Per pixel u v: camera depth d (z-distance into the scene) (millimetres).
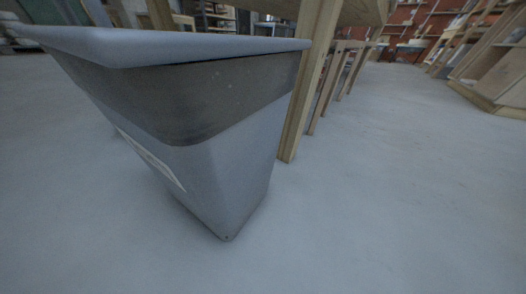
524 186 587
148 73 78
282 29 3923
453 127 991
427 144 809
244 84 135
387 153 728
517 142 864
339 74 837
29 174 541
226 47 96
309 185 550
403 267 359
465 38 2072
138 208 453
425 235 421
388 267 358
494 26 1683
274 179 567
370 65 3505
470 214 480
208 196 189
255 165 270
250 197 343
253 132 200
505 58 1258
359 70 1342
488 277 350
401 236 417
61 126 812
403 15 4042
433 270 356
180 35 73
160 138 116
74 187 504
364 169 630
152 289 312
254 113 179
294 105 465
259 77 151
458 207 499
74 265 338
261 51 130
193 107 101
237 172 214
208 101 108
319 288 323
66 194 482
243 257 363
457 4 3483
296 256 369
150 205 463
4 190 484
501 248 402
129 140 263
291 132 530
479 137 894
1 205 444
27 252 354
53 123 834
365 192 534
